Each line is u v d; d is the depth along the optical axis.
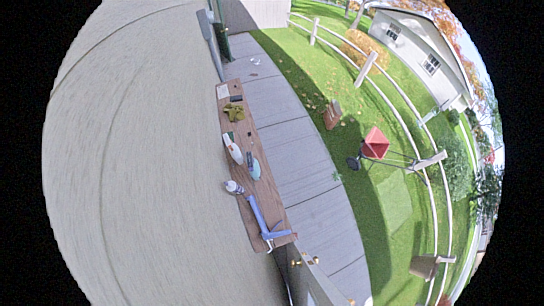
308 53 2.843
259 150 0.851
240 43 3.154
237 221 0.600
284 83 2.354
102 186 0.061
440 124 2.397
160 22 0.152
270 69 2.531
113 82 0.073
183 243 0.182
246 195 0.754
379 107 2.230
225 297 0.187
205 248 0.247
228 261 0.314
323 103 2.149
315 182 1.711
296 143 1.901
